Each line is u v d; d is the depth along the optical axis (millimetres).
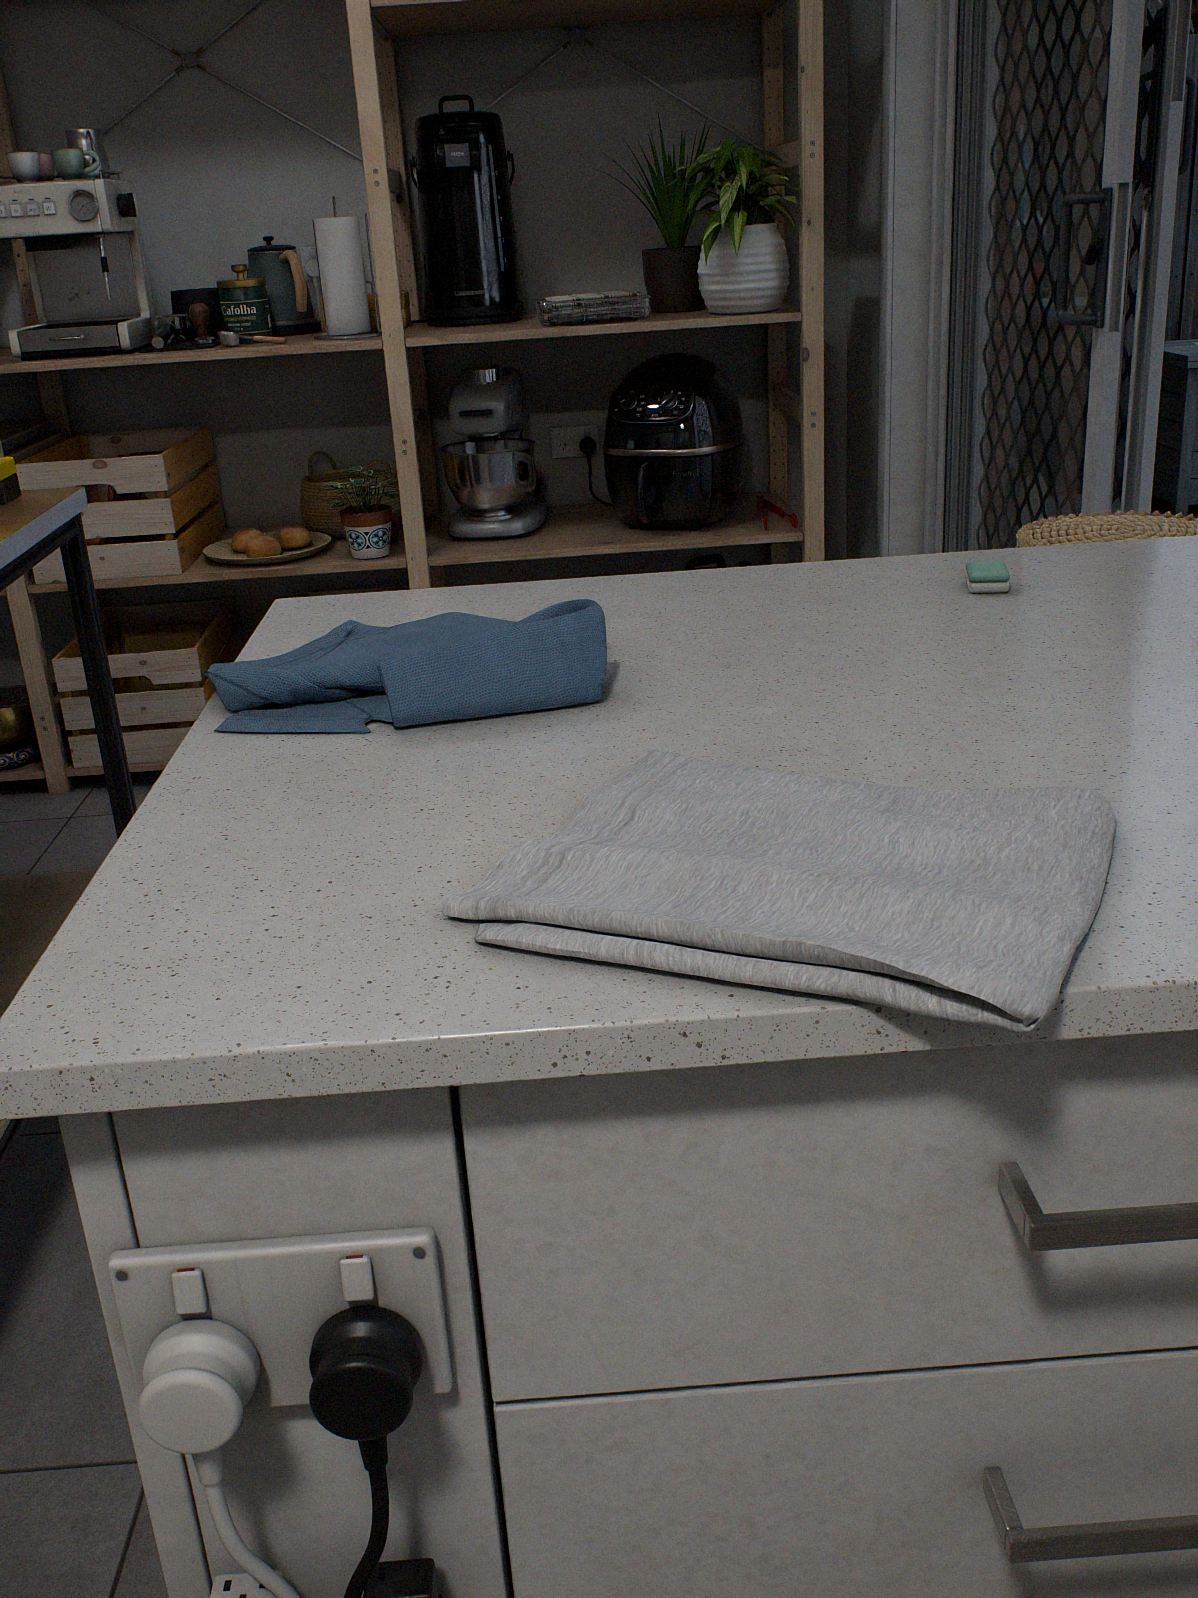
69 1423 1519
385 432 3510
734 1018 482
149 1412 510
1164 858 571
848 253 3393
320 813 668
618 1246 538
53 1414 1532
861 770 678
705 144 3307
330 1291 529
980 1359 565
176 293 3169
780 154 3146
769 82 3230
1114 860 572
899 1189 534
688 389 3070
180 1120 510
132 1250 526
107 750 2220
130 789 2264
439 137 2987
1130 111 2016
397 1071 483
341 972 525
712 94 3270
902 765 681
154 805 691
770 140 3266
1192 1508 599
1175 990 485
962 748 697
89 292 3118
